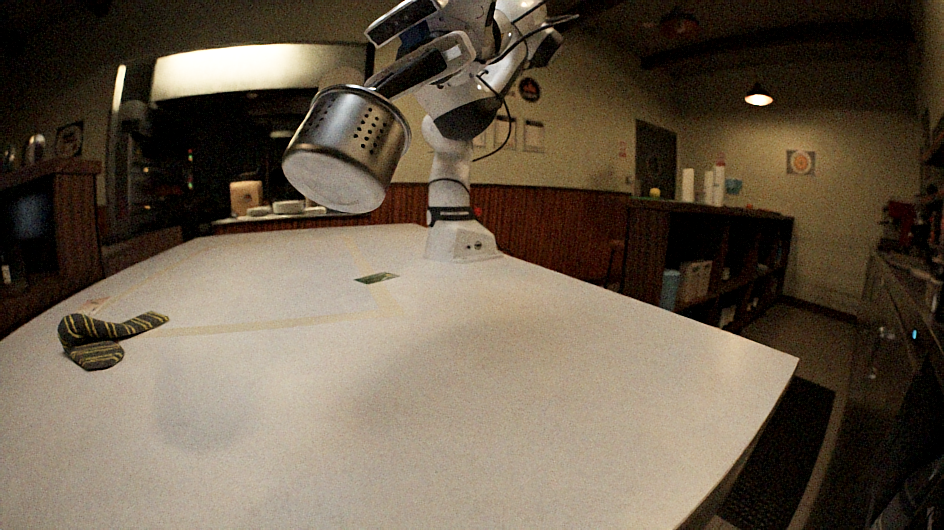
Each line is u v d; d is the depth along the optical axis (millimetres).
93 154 1219
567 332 414
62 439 80
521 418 245
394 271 718
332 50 2415
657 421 226
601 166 3418
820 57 1849
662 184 4054
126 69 1810
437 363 332
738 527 639
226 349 309
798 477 722
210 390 228
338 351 342
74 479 61
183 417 181
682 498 145
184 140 2577
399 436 218
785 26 1696
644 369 311
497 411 254
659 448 195
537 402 266
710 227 1768
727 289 1842
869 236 1798
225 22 1558
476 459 199
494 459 199
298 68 2320
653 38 2859
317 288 571
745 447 173
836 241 2197
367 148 184
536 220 3135
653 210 1359
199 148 5150
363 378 293
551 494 166
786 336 2034
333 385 275
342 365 313
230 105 2450
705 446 186
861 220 1879
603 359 339
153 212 2157
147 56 1293
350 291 563
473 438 221
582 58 3047
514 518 149
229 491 132
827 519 308
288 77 2300
